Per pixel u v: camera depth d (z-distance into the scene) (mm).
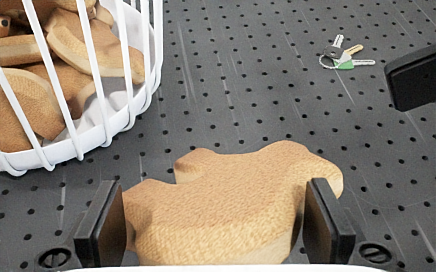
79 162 405
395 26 566
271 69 502
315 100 468
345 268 97
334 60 509
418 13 588
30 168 368
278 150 210
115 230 155
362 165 408
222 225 150
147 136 429
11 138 354
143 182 197
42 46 269
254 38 543
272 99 468
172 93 472
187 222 154
